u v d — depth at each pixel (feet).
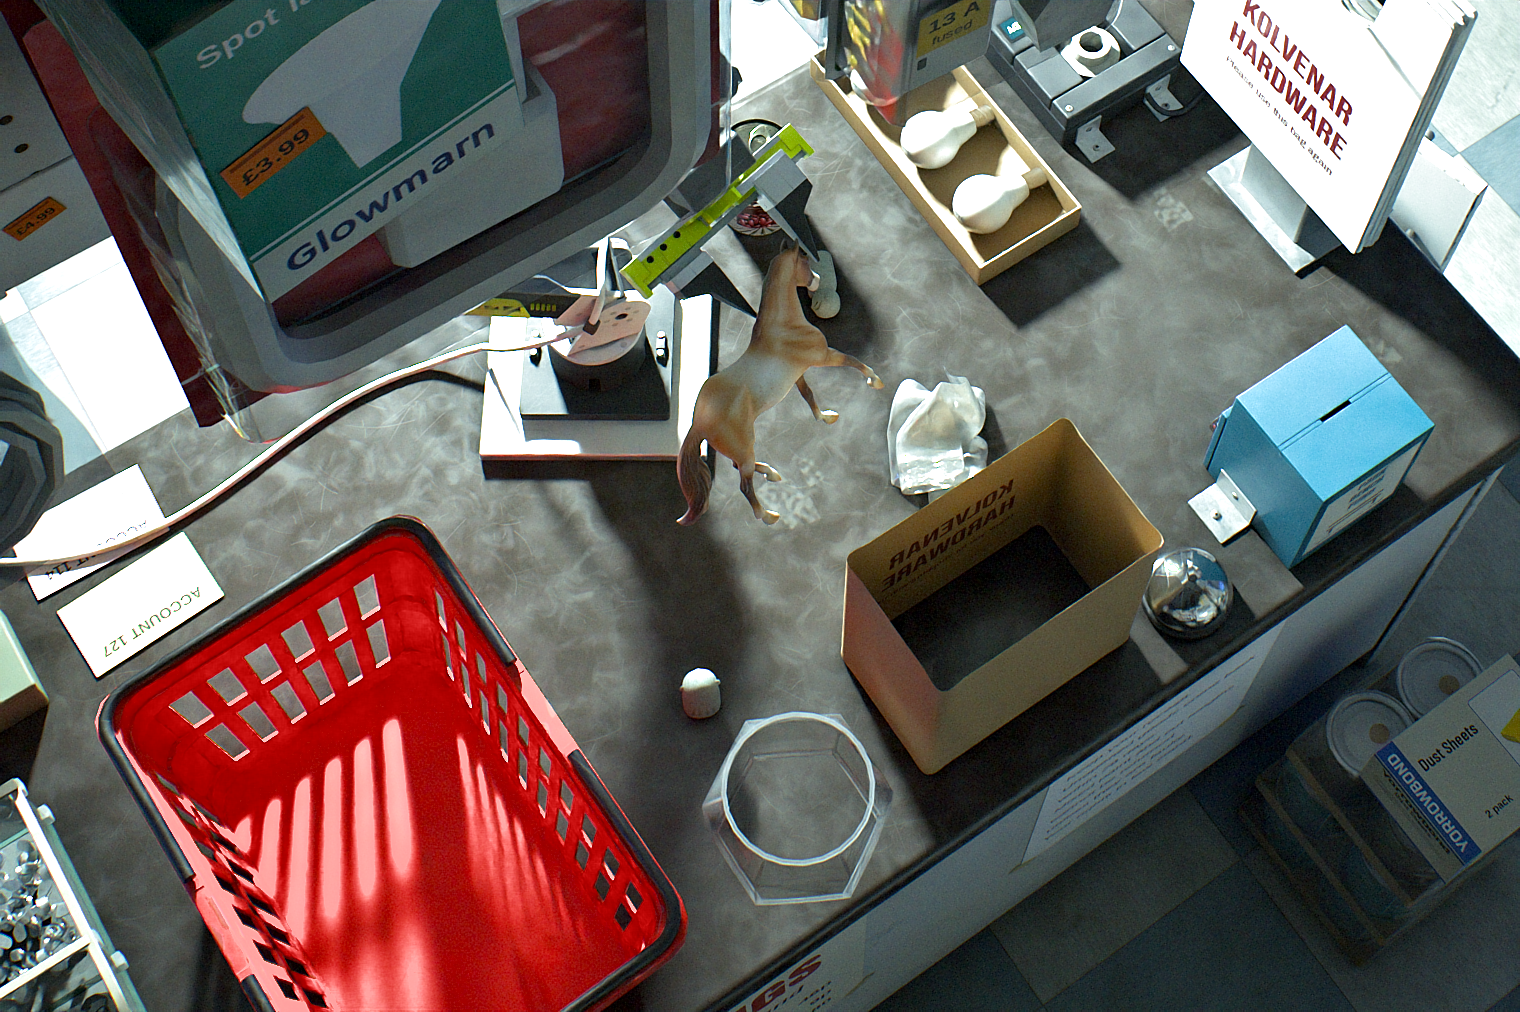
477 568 7.229
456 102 2.064
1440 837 8.091
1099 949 9.353
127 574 7.179
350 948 6.608
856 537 7.318
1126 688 7.085
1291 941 9.390
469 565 7.233
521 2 2.683
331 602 7.158
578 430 7.432
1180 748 8.675
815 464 7.445
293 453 7.414
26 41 2.372
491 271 3.157
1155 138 8.129
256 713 6.969
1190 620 7.092
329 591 6.521
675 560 7.261
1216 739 9.070
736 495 7.381
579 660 7.083
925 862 6.810
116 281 10.814
